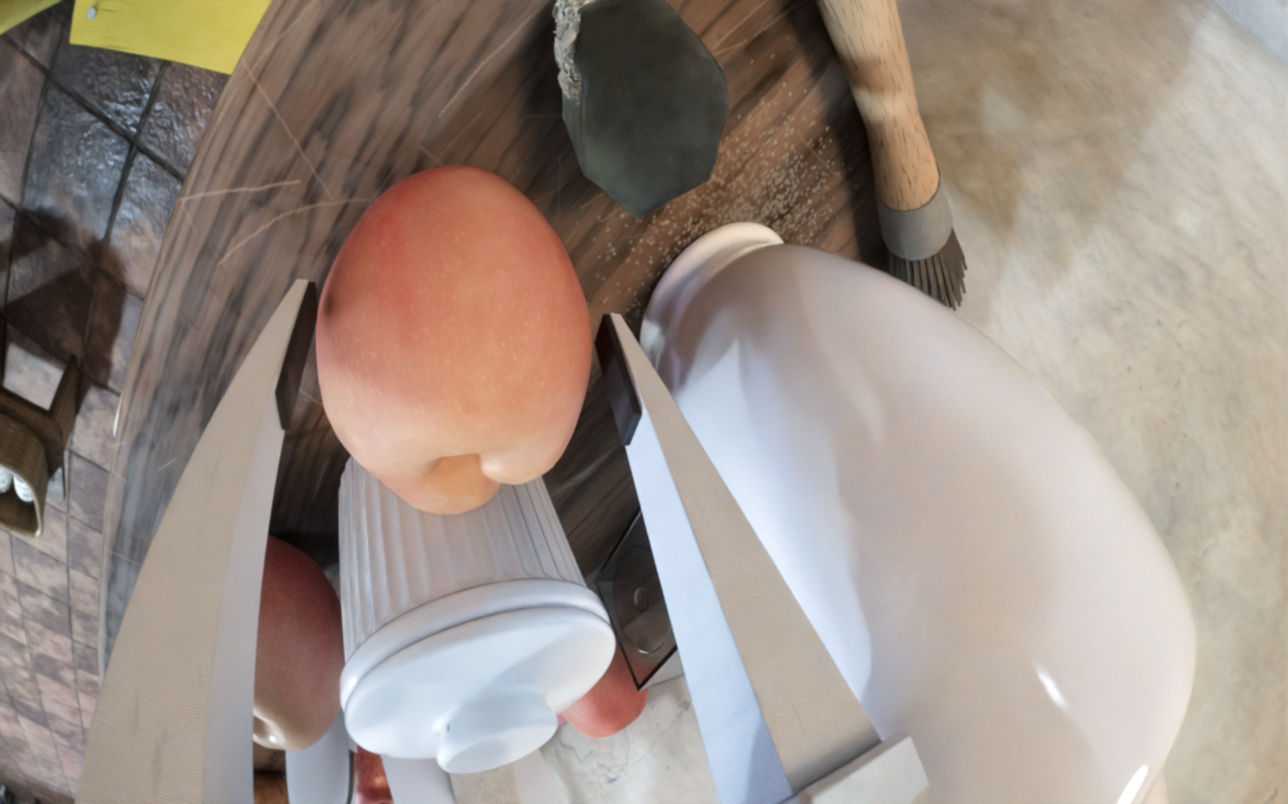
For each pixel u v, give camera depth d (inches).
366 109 4.62
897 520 3.83
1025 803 2.39
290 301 3.61
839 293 5.57
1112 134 12.09
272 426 3.02
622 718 13.13
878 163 7.84
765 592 3.38
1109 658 2.48
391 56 4.44
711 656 3.24
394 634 4.91
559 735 17.90
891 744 2.62
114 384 26.10
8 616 23.11
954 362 4.43
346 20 3.95
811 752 2.58
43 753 35.21
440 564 5.63
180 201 3.87
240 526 2.30
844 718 2.81
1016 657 2.86
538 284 4.19
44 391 20.99
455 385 3.74
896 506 3.88
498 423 3.99
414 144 5.15
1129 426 10.05
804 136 7.79
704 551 3.47
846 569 3.96
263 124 4.05
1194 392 8.68
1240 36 7.47
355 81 4.38
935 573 3.47
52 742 36.16
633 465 4.55
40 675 30.01
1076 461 3.50
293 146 4.38
